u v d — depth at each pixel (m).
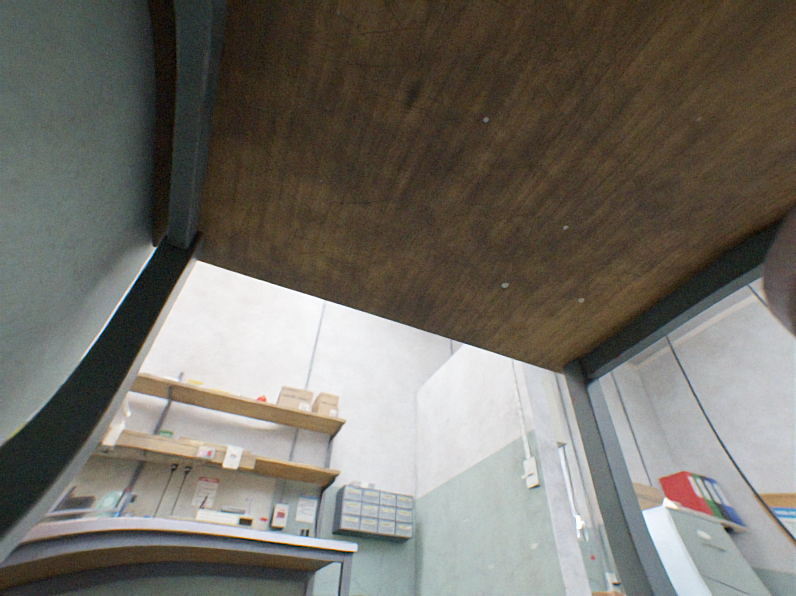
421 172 0.459
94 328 0.449
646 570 0.509
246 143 0.438
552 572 1.560
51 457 0.330
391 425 3.003
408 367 3.401
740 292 3.944
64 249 0.339
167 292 0.455
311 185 0.475
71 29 0.286
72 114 0.299
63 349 0.399
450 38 0.361
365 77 0.387
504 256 0.550
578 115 0.409
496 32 0.357
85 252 0.372
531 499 1.782
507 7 0.343
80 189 0.332
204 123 0.392
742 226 0.506
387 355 3.381
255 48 0.369
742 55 0.374
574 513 3.262
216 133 0.430
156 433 2.284
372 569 2.369
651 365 4.751
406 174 0.462
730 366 3.969
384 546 2.476
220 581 2.046
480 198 0.483
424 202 0.489
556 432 1.972
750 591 2.725
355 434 2.839
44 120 0.279
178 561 1.985
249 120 0.420
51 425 0.341
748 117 0.411
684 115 0.407
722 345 4.091
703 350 4.244
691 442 4.074
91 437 0.349
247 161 0.454
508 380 2.204
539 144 0.433
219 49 0.360
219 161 0.454
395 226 0.516
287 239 0.536
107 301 0.460
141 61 0.363
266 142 0.437
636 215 0.497
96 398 0.363
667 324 0.587
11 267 0.295
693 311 0.565
